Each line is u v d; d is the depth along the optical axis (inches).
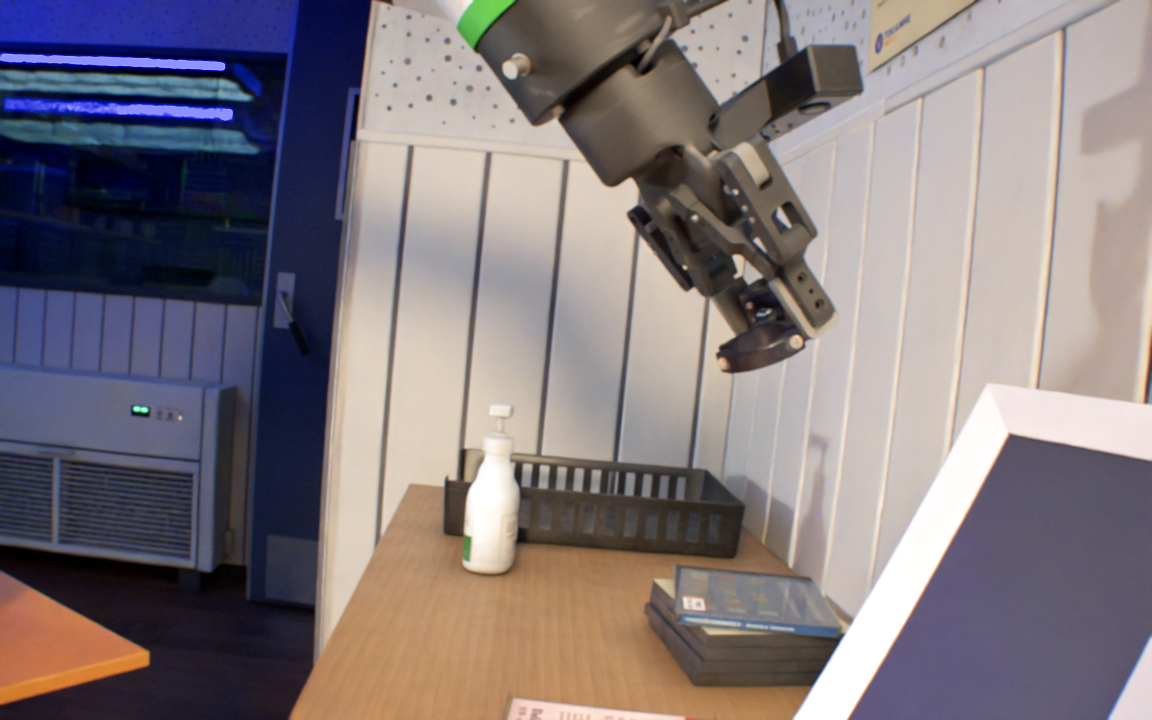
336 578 55.82
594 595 34.84
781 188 17.26
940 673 17.96
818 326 18.64
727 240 18.31
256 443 119.67
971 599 18.42
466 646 28.09
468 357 55.57
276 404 119.23
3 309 124.17
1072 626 16.15
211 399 119.09
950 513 20.03
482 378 55.52
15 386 116.99
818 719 19.49
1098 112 21.31
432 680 25.13
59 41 121.87
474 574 36.10
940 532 19.96
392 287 54.73
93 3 121.91
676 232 20.03
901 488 31.55
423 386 55.32
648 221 21.62
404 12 53.60
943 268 29.70
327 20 115.63
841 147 40.37
